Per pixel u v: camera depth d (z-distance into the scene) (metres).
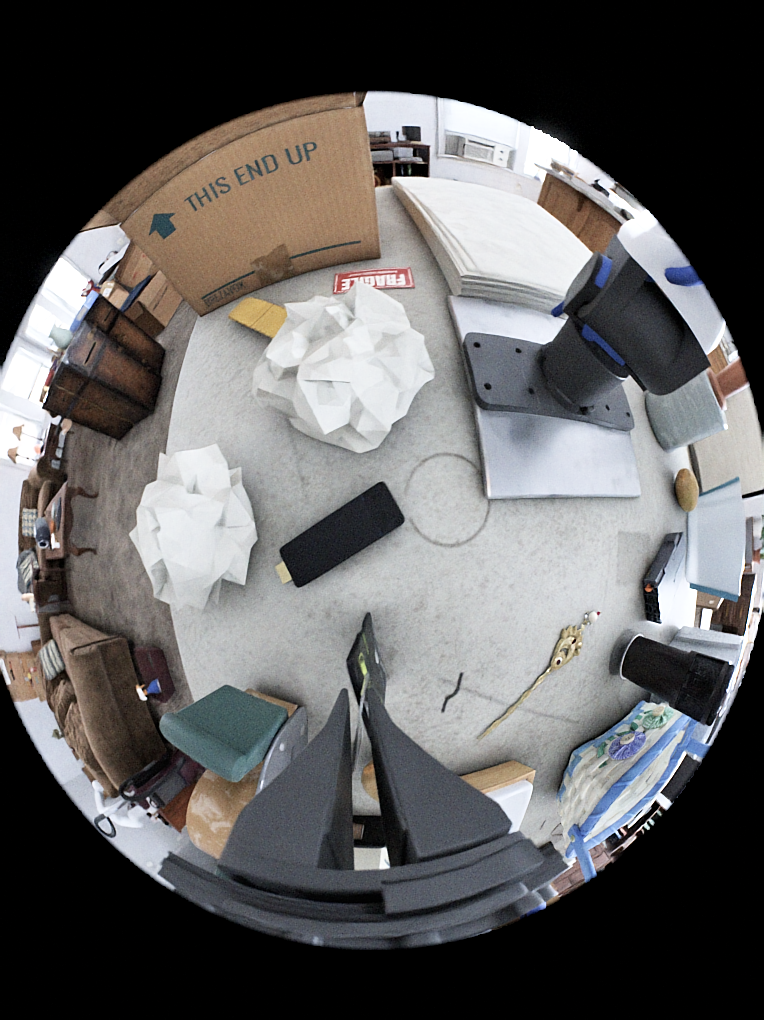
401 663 0.169
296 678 0.175
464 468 0.176
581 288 0.061
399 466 0.180
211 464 0.142
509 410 0.162
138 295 0.864
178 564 0.114
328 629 0.176
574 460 0.156
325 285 0.205
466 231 0.161
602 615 0.152
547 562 0.164
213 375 0.208
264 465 0.191
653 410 0.143
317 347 0.116
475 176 0.723
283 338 0.119
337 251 0.185
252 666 0.179
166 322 1.205
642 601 0.145
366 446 0.156
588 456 0.155
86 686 0.440
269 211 0.110
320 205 0.118
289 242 0.159
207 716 0.094
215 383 0.206
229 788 0.082
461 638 0.166
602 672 0.145
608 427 0.154
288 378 0.127
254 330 0.208
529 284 0.149
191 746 0.066
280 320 0.185
